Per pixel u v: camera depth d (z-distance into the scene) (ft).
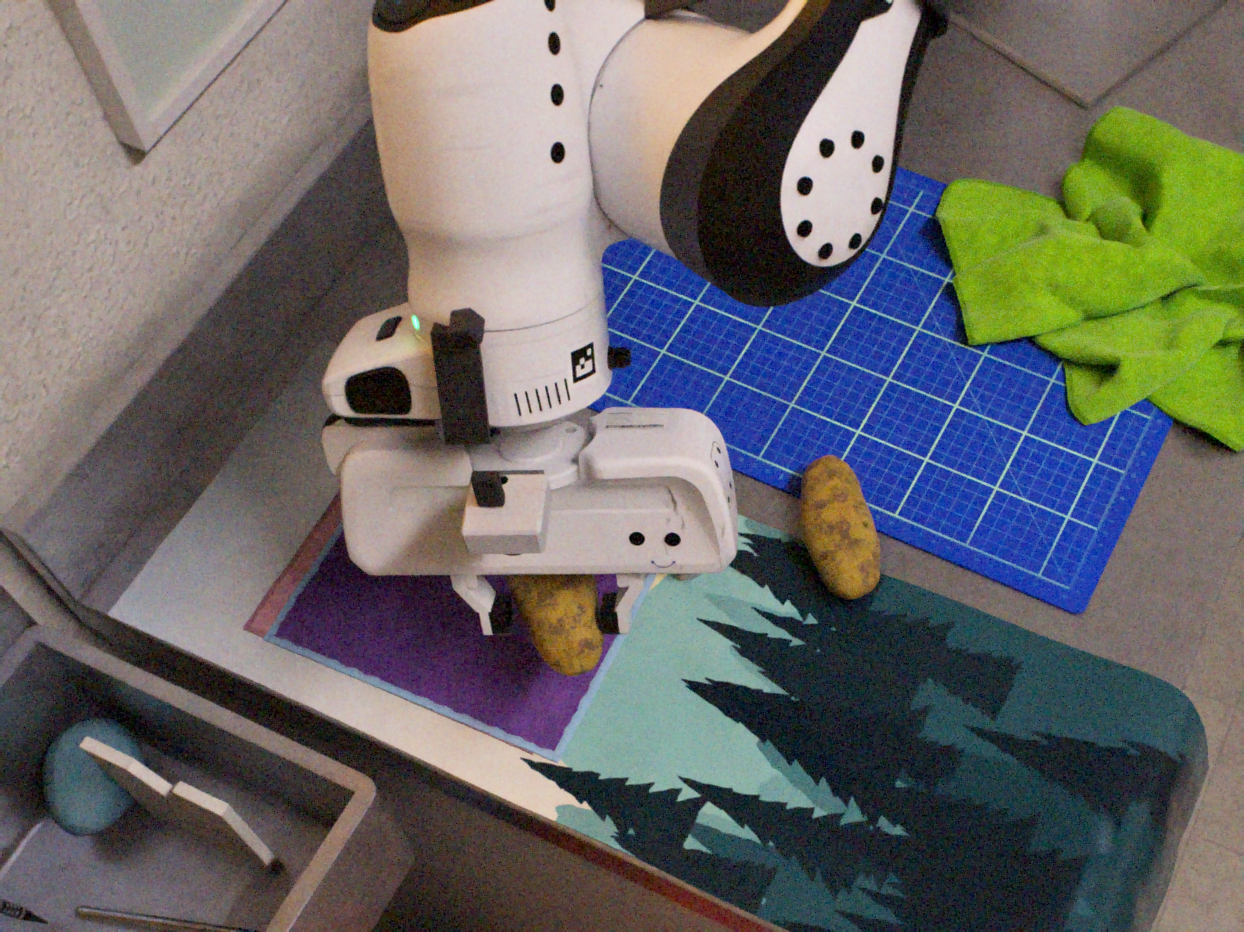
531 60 1.711
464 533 1.958
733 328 3.101
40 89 2.342
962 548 2.842
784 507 2.900
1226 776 5.811
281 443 2.965
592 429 2.194
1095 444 2.955
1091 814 2.572
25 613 2.689
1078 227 3.126
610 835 2.573
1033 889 2.512
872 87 1.740
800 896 2.521
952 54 3.494
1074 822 2.568
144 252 2.725
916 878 2.532
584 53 1.830
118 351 2.771
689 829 2.580
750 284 1.819
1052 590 2.797
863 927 2.495
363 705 2.697
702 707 2.692
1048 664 2.727
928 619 2.776
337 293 3.161
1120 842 2.561
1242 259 3.040
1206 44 3.503
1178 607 2.788
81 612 2.845
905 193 3.277
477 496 1.957
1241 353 3.043
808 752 2.647
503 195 1.777
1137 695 2.678
